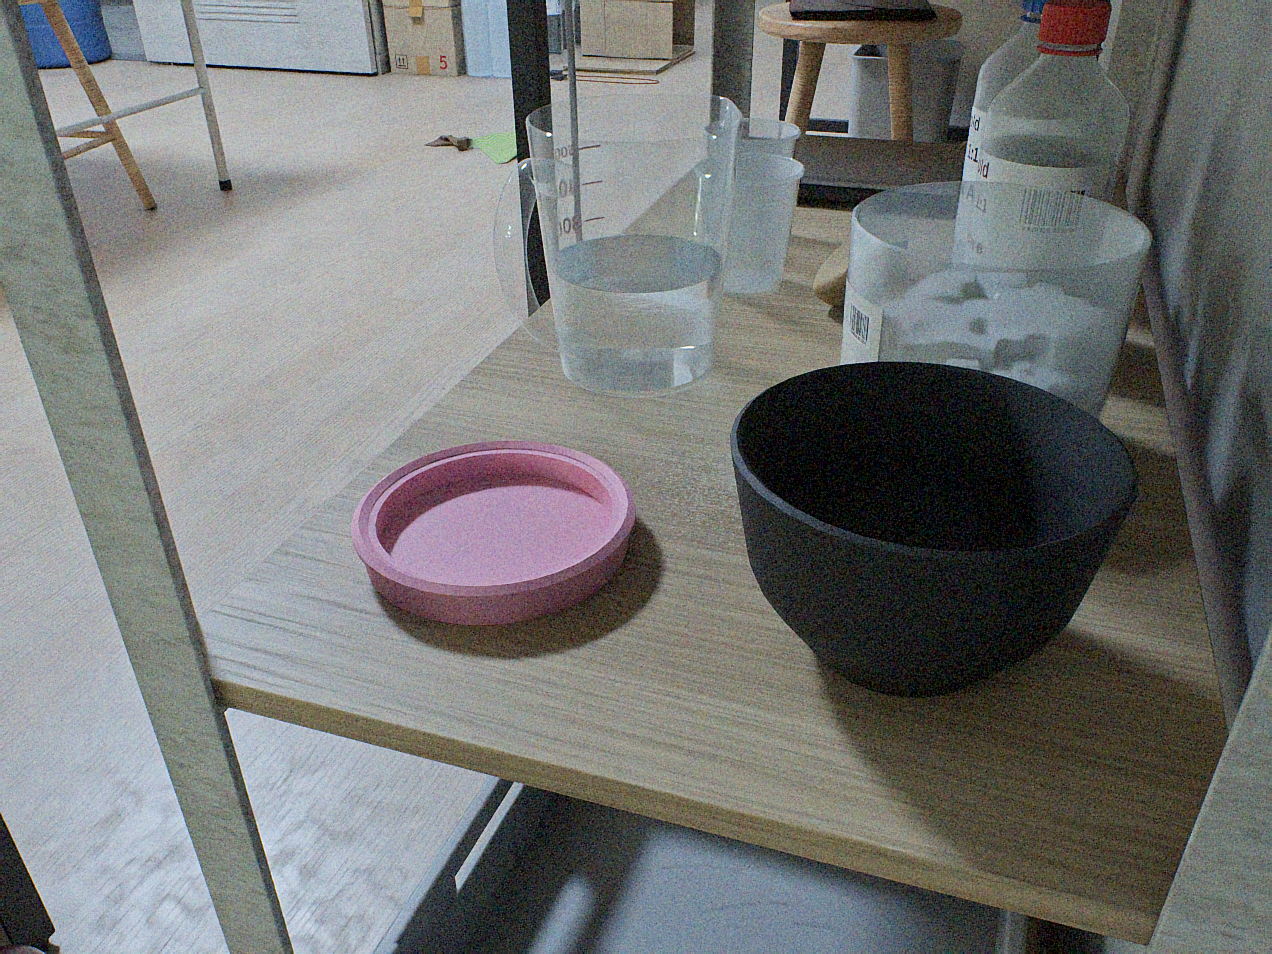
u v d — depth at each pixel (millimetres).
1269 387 409
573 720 328
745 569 395
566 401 515
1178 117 738
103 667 999
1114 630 362
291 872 797
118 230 2135
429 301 1785
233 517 1219
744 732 323
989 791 302
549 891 649
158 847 819
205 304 1785
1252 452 417
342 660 354
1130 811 295
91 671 994
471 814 589
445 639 363
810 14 1506
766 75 3443
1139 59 817
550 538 407
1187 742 317
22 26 273
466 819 586
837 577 290
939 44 2042
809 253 694
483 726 327
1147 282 754
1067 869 279
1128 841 287
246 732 923
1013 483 363
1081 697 334
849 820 294
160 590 325
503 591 360
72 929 757
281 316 1736
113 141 2158
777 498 295
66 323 281
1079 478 336
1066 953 637
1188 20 766
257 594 386
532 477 446
